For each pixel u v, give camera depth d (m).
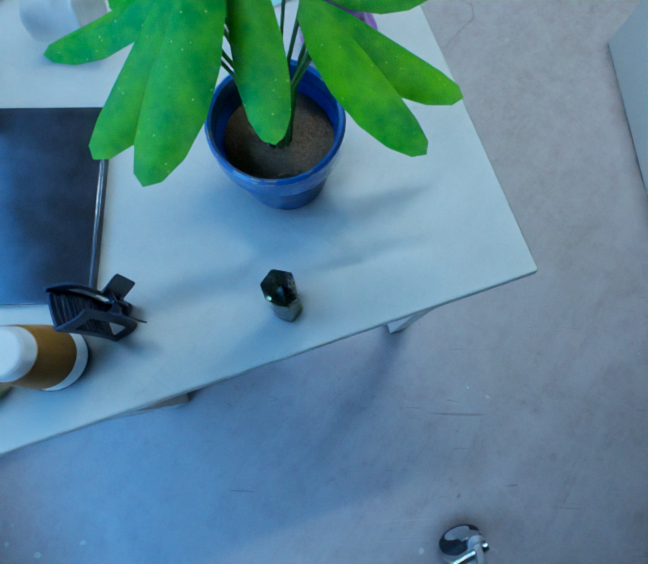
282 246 0.512
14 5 0.577
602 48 1.425
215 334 0.490
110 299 0.428
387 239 0.514
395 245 0.513
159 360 0.484
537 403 1.194
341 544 1.119
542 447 1.170
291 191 0.427
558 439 1.175
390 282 0.504
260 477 1.151
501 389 1.201
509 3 1.458
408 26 0.574
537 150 1.349
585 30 1.438
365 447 1.168
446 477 1.154
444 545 1.055
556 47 1.424
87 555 1.110
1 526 1.122
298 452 1.164
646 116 1.292
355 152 0.537
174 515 1.130
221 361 0.484
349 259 0.509
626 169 1.338
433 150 0.538
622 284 1.264
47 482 1.145
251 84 0.248
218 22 0.233
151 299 0.498
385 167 0.533
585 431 1.180
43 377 0.416
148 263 0.507
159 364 0.483
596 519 1.135
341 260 0.509
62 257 0.497
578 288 1.260
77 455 1.159
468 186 0.529
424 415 1.185
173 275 0.504
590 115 1.375
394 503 1.140
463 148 0.539
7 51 0.563
